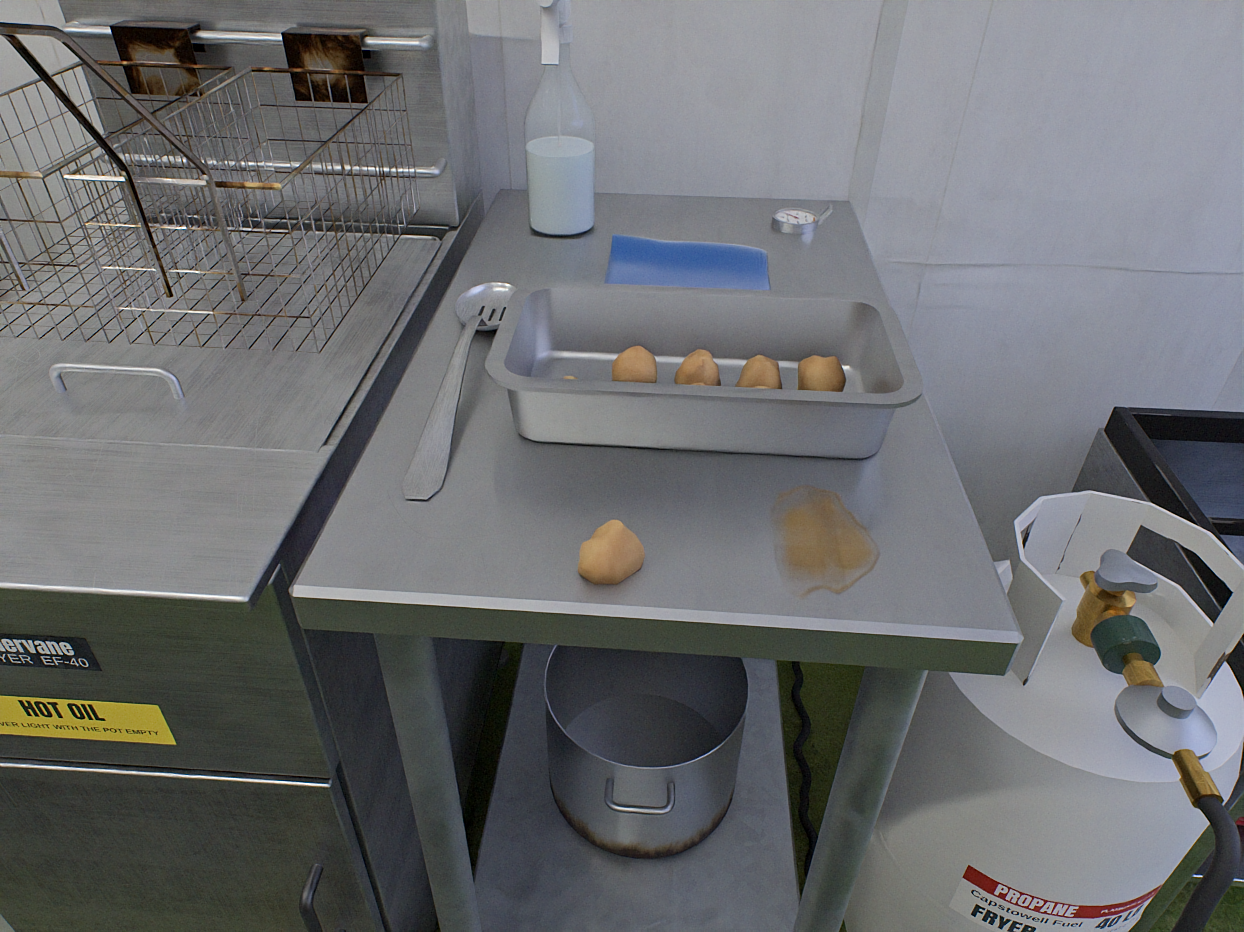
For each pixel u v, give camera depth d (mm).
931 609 539
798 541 588
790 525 601
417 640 624
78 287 884
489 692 1380
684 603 542
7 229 1361
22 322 823
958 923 938
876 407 609
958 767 841
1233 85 1105
